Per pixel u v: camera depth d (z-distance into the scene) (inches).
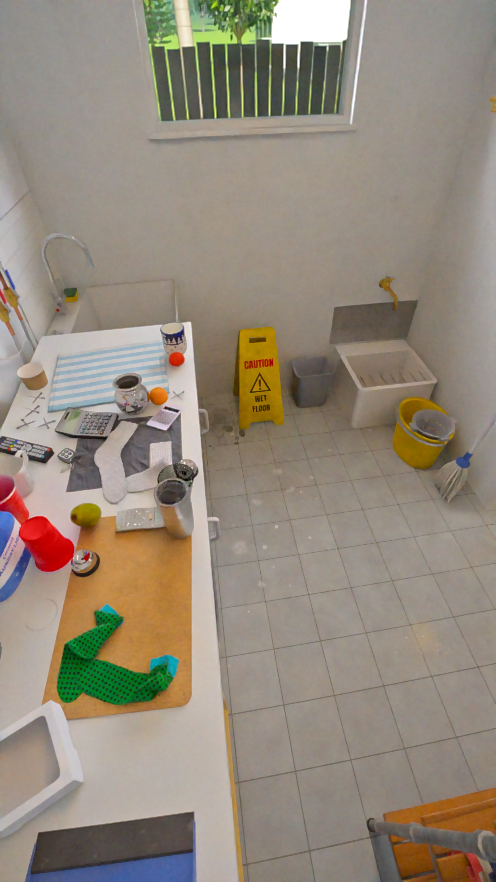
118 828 22.68
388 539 75.98
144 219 74.40
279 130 66.81
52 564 33.87
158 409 49.49
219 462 90.84
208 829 22.66
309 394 100.36
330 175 73.72
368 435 96.11
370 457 91.04
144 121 63.85
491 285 71.30
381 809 48.78
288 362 103.89
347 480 86.41
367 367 102.04
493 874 28.06
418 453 84.94
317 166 72.33
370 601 67.60
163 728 26.22
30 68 57.16
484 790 45.79
